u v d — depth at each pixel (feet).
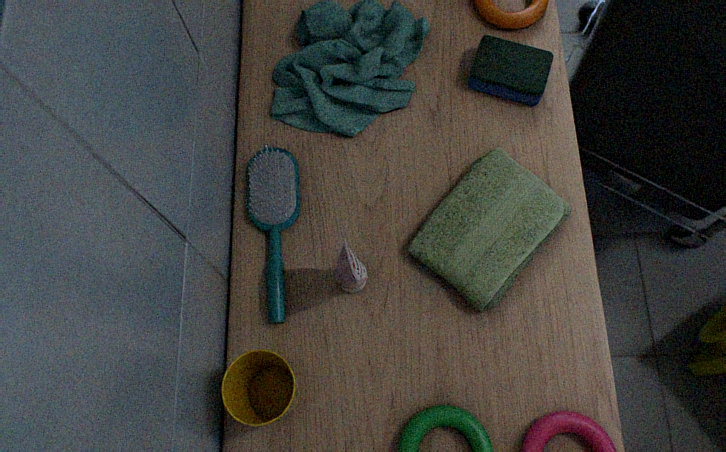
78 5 1.191
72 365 1.124
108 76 1.317
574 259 2.291
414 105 2.515
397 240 2.330
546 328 2.210
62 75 1.120
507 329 2.212
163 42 1.678
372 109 2.469
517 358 2.178
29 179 1.004
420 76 2.559
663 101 3.560
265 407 2.130
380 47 2.475
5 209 0.936
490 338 2.203
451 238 2.231
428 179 2.408
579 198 2.369
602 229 4.931
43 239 1.040
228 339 2.224
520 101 2.494
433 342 2.203
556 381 2.150
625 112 3.840
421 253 2.228
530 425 2.105
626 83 3.611
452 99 2.521
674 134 3.757
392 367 2.178
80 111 1.185
